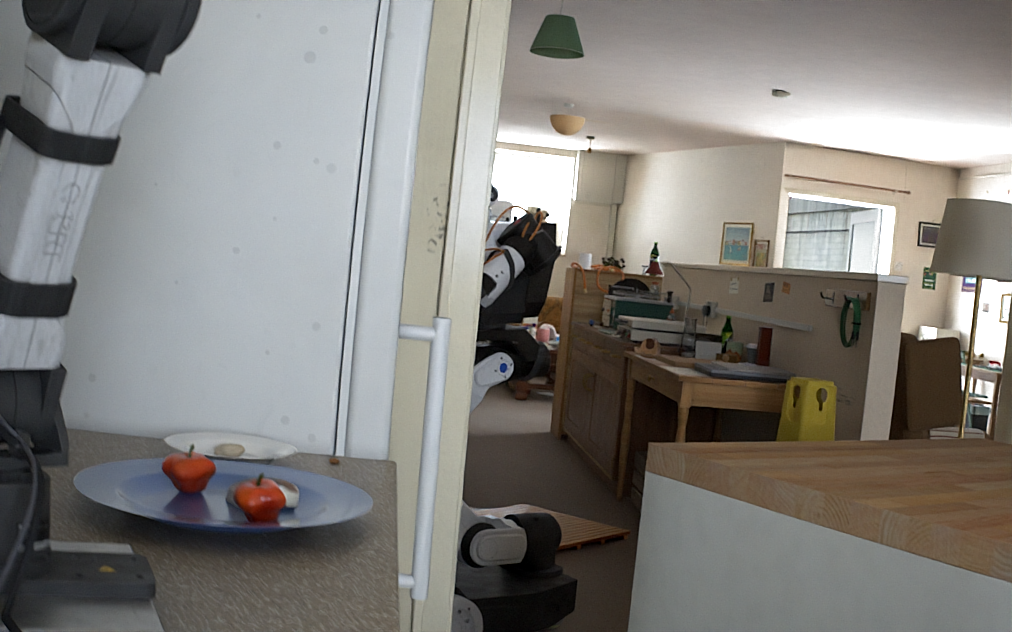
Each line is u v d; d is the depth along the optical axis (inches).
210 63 50.18
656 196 513.75
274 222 51.17
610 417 247.00
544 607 139.99
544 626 140.49
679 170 496.78
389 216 52.01
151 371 50.67
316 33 50.89
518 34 276.72
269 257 51.24
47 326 25.76
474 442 291.23
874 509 48.71
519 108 413.65
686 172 491.28
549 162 553.08
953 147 382.86
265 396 51.62
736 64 285.94
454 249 77.46
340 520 35.98
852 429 175.41
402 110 51.77
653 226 514.41
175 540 34.03
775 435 210.23
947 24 214.50
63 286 25.54
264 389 51.59
